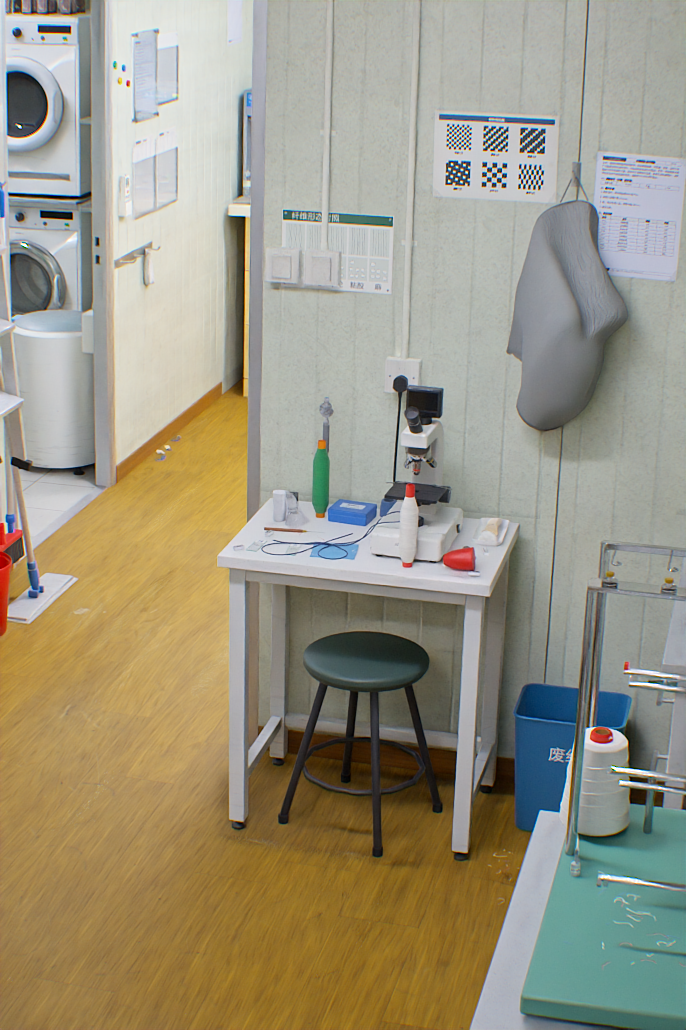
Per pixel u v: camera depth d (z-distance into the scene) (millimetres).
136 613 5852
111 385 6956
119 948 3985
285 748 4854
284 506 4472
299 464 4656
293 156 4396
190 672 5424
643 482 4456
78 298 8473
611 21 4112
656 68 4124
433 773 4599
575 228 4221
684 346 4322
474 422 4509
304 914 4148
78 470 7209
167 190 7324
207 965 3934
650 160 4195
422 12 4208
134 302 7110
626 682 4639
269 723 4766
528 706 4625
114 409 7013
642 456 4435
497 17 4171
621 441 4436
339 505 4511
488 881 4311
